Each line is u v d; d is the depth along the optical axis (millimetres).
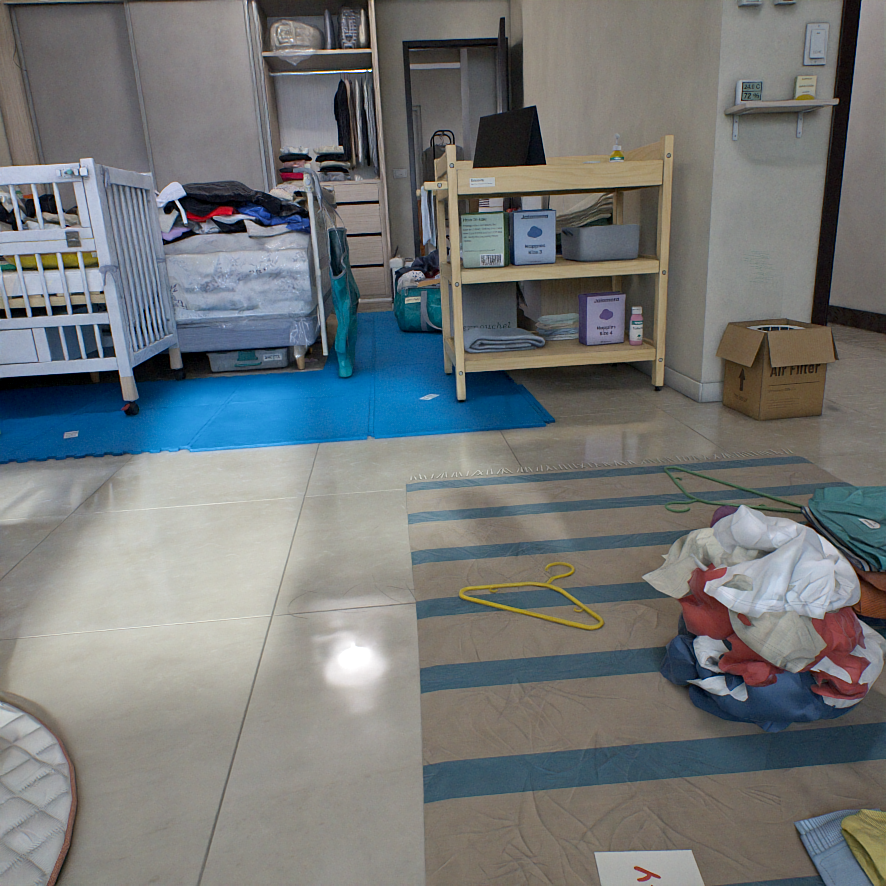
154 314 3097
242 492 1925
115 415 2806
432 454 2161
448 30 6063
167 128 5522
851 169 3920
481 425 2405
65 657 1200
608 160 3038
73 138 5540
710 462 1954
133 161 5623
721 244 2436
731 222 2418
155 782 913
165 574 1478
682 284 2674
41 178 2528
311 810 856
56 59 5377
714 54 2299
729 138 2338
